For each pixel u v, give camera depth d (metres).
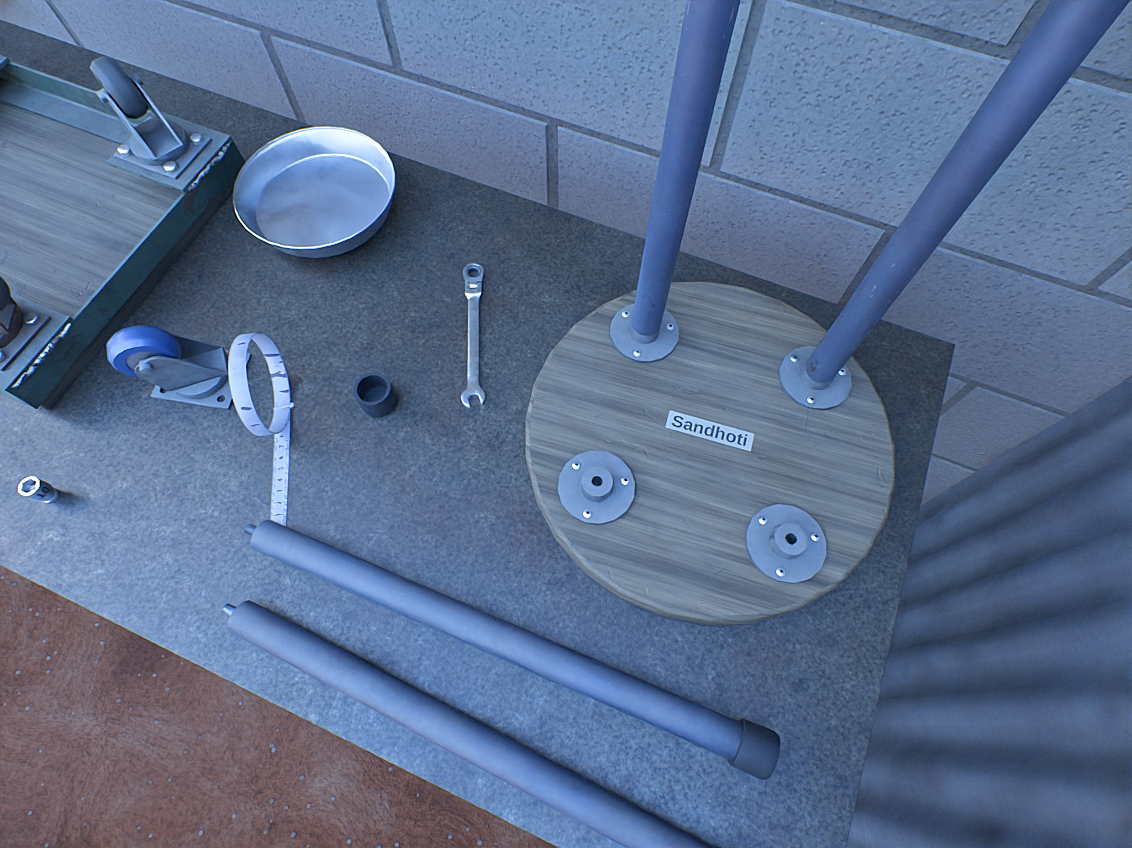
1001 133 0.308
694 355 0.559
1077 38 0.265
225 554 0.512
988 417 0.896
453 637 0.474
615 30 0.634
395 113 0.857
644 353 0.556
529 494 0.534
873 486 0.511
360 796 1.183
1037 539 0.787
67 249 0.614
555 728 0.463
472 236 0.643
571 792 0.425
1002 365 0.804
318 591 0.501
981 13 0.501
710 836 0.437
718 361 0.557
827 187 0.688
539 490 0.508
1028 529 0.799
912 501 0.534
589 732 0.462
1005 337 0.765
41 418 0.558
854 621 0.494
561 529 0.495
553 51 0.682
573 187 0.842
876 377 0.581
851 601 0.501
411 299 0.611
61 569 0.506
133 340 0.502
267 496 0.531
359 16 0.745
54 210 0.633
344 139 0.649
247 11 0.809
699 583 0.479
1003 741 0.711
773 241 0.783
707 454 0.521
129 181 0.649
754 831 0.438
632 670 0.479
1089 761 0.583
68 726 1.226
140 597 0.498
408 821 1.168
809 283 0.818
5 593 1.326
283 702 0.468
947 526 1.020
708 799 0.445
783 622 0.494
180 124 0.633
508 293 0.615
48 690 1.252
